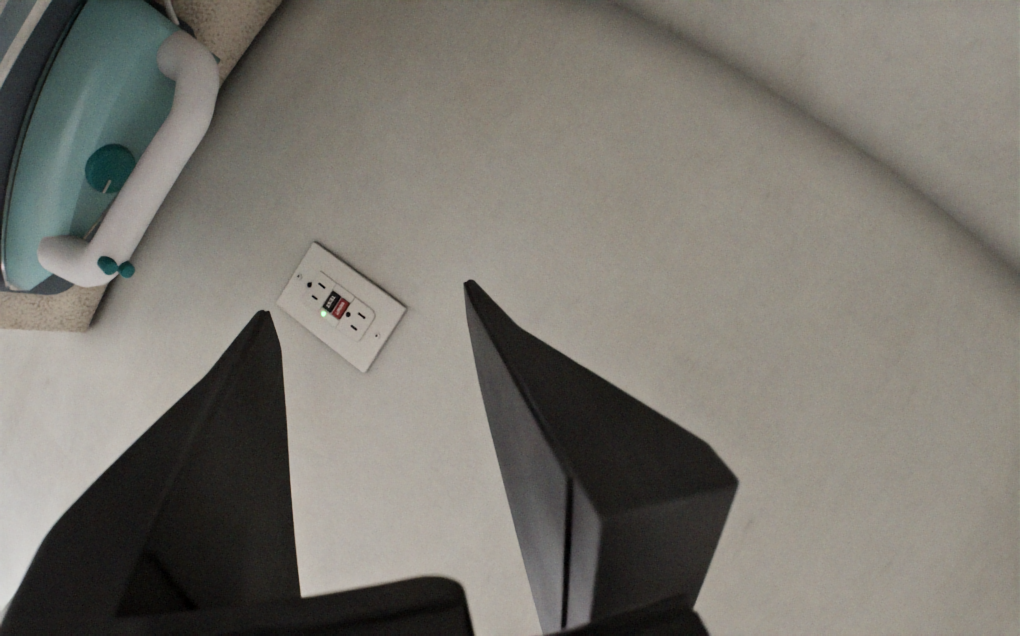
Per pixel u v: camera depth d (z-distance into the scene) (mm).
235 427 82
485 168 406
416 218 413
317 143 431
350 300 413
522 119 403
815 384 360
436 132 414
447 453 401
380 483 409
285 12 445
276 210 434
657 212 384
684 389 376
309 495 418
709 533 64
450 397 403
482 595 392
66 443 470
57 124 277
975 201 310
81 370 468
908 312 350
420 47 420
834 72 307
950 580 333
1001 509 329
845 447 355
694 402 374
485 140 407
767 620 357
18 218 300
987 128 248
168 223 454
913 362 348
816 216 365
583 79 397
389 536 406
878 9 235
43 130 279
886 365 352
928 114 277
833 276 361
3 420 493
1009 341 334
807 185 366
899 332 351
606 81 394
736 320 372
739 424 368
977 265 341
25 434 484
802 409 361
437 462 402
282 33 444
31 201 294
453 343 404
